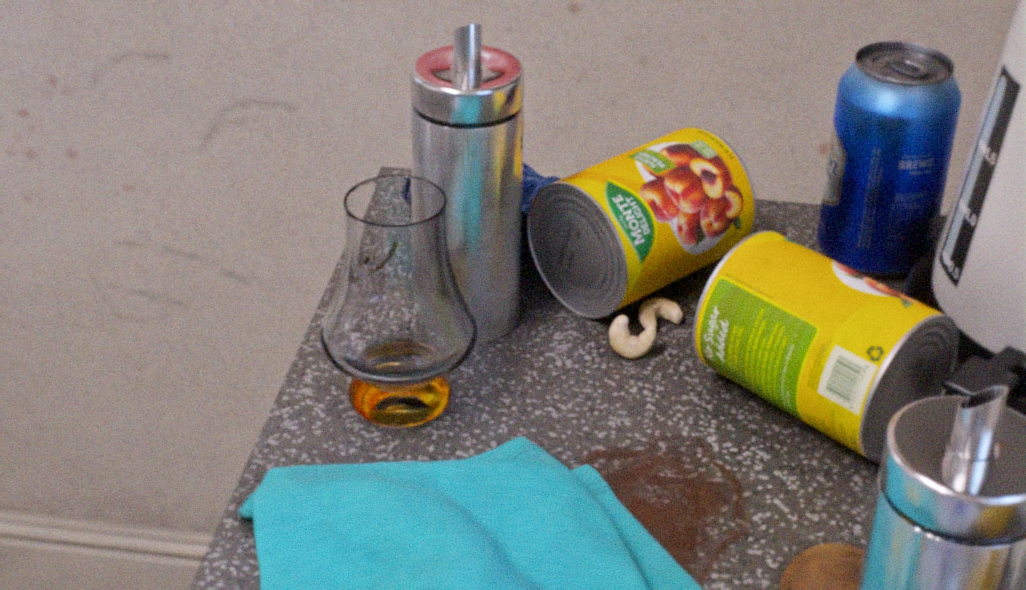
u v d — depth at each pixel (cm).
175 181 155.1
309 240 156.5
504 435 74.5
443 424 75.1
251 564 66.7
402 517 65.1
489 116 74.0
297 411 75.8
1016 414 52.7
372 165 150.8
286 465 72.3
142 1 145.0
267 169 152.8
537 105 144.8
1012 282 73.6
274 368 165.8
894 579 52.3
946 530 50.0
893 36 136.3
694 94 141.9
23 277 164.2
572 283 83.0
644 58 140.8
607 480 71.8
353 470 70.0
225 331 164.1
